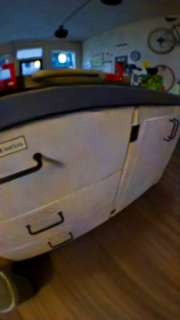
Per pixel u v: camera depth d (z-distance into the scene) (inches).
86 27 83.84
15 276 12.26
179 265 16.00
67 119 8.18
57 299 11.72
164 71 71.36
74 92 6.78
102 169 13.93
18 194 8.89
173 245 21.80
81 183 13.06
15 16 34.53
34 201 10.40
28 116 6.00
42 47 115.98
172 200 35.24
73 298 12.48
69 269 19.31
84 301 11.89
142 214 32.31
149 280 15.04
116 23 70.12
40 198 10.66
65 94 6.54
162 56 64.72
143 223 29.68
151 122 14.77
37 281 15.14
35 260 20.09
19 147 7.11
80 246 24.89
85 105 7.73
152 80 13.14
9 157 7.00
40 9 36.47
